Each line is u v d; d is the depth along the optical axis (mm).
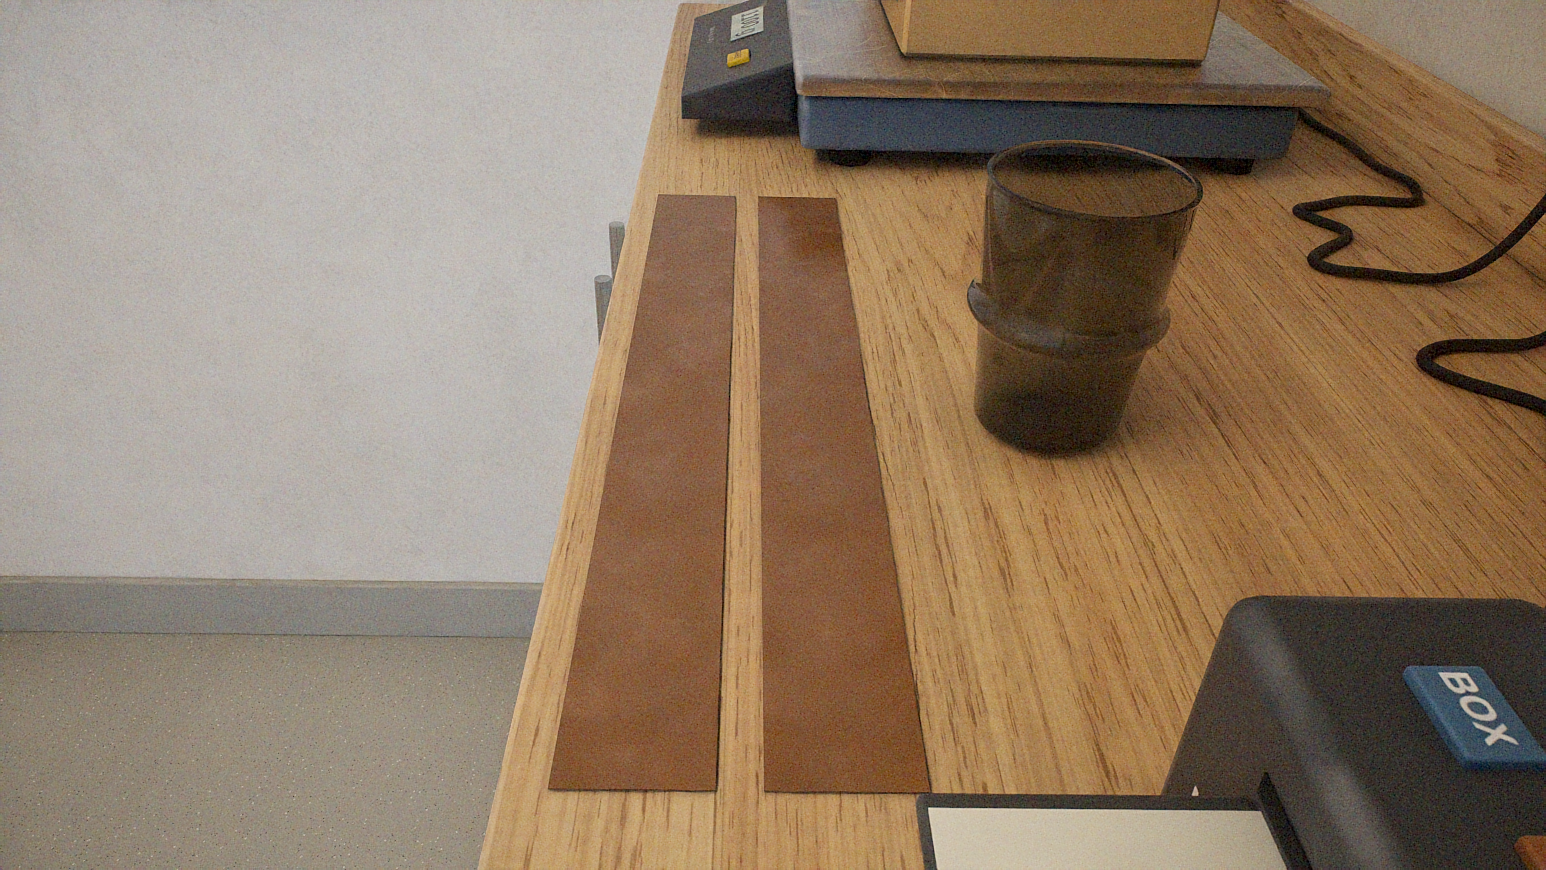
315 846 1305
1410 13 788
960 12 691
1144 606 382
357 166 1202
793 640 362
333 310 1303
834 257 606
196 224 1239
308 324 1313
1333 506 432
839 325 541
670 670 350
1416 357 525
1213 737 251
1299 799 212
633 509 417
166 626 1577
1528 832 194
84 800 1350
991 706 342
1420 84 717
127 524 1487
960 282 587
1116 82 675
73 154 1192
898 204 674
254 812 1342
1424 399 500
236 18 1112
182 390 1365
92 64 1137
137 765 1395
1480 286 599
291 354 1337
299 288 1286
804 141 703
